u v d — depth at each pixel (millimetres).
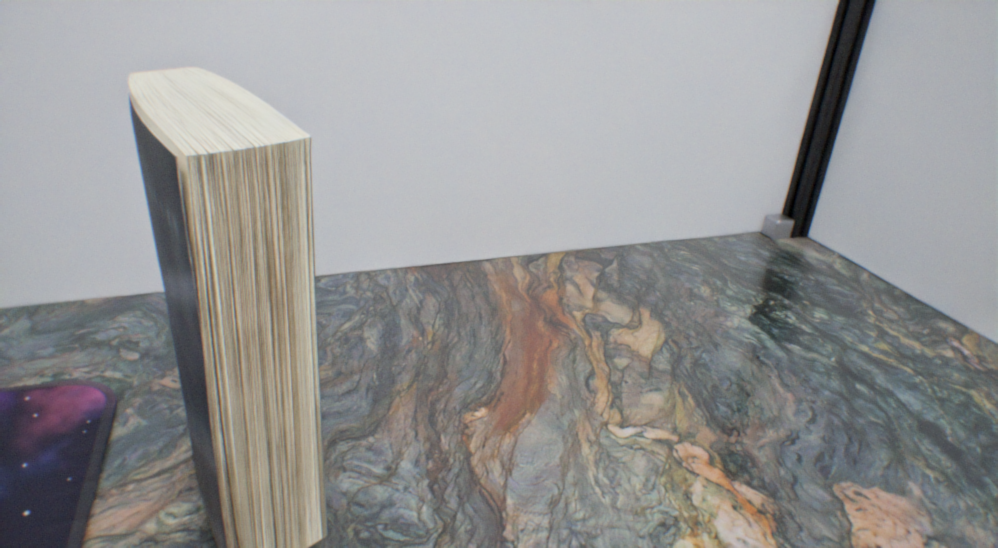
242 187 217
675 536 318
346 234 502
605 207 576
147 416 361
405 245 523
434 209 520
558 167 543
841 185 611
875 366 460
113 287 458
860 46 576
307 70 445
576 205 565
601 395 408
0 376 380
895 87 554
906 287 562
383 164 490
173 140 215
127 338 421
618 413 394
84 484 312
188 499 314
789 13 561
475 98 494
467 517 318
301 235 239
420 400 390
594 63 517
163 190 225
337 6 436
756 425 394
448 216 526
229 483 260
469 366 423
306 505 287
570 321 480
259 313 239
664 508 333
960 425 410
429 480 337
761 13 551
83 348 408
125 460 333
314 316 256
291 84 445
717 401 412
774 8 554
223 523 265
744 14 546
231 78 431
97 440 337
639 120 552
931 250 539
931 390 440
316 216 488
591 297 513
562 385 413
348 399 386
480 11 470
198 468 302
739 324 495
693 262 581
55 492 307
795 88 596
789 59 580
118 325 432
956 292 524
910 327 511
